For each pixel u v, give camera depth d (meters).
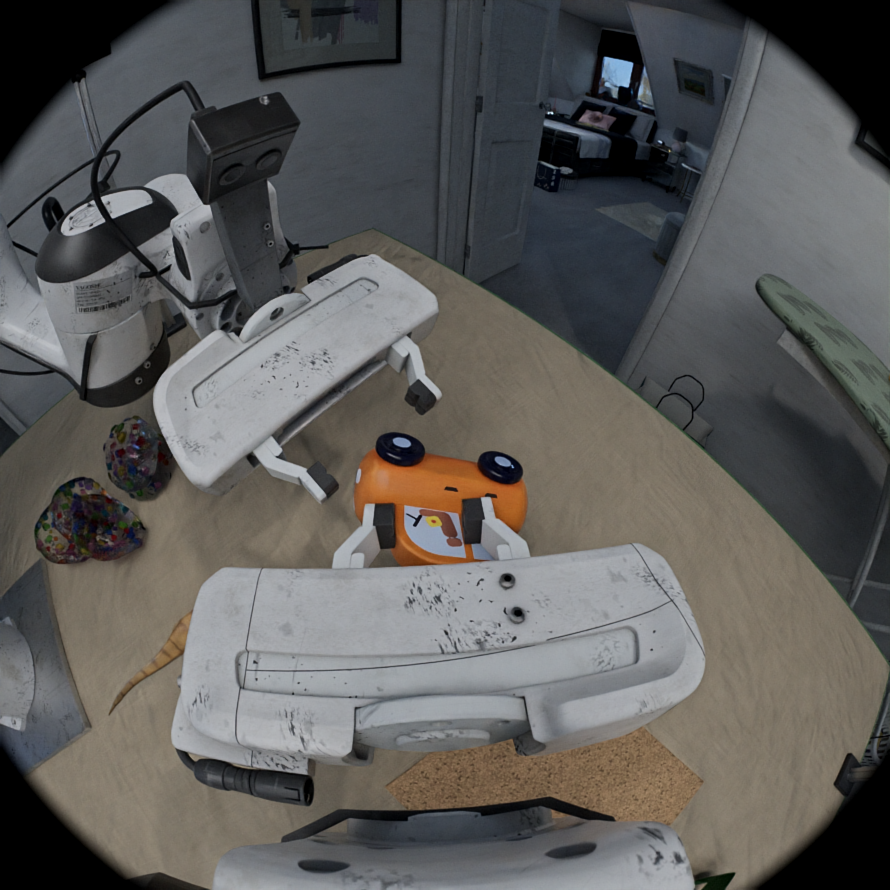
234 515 0.440
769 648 0.351
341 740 0.089
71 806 0.168
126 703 0.286
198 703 0.091
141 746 0.260
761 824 0.206
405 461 0.197
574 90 3.793
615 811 0.259
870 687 0.275
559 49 3.047
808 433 0.784
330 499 0.461
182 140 0.660
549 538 0.444
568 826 0.059
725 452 1.087
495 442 0.518
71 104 0.321
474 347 0.624
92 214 0.138
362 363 0.223
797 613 0.373
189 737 0.089
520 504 0.213
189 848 0.197
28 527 0.384
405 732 0.094
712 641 0.366
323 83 0.787
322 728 0.091
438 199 1.478
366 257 0.247
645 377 1.157
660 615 0.117
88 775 0.210
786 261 0.614
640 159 3.773
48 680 0.256
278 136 0.105
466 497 0.205
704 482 0.495
